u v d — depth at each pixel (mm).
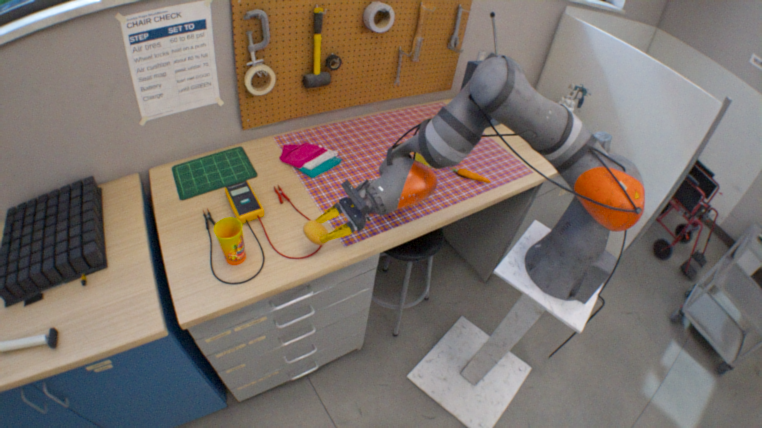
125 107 1044
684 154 1596
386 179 1029
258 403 1496
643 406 1617
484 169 1494
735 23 2120
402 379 1688
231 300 913
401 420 1534
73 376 738
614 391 1694
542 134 788
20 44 678
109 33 859
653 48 2982
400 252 1494
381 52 1484
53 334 692
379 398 1603
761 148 2276
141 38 934
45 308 756
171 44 1009
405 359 1769
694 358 1853
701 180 2412
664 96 1601
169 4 921
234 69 1205
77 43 809
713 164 2787
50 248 817
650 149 1773
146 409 1045
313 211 1194
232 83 1236
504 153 1611
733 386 1667
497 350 1435
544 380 1738
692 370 1784
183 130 1238
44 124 878
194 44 1056
